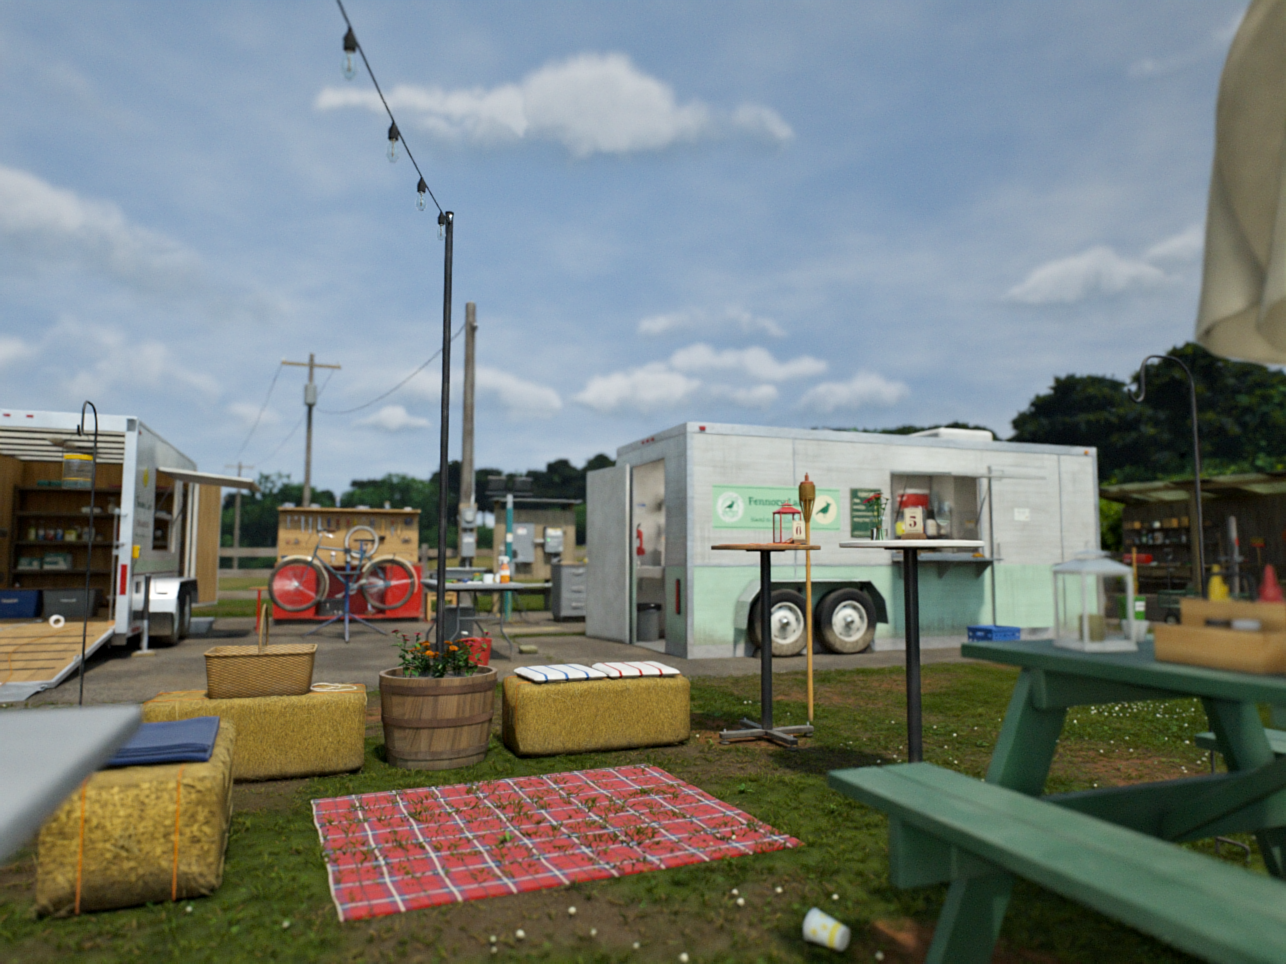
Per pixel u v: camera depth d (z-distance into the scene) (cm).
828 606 855.8
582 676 426.6
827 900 241.3
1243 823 212.2
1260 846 223.4
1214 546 1524.2
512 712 427.5
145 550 883.8
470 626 969.4
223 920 227.2
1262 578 1428.1
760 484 865.4
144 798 237.0
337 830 301.1
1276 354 171.6
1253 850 281.9
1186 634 173.5
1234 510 1492.8
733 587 845.2
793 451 882.1
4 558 1082.9
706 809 327.7
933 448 947.8
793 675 709.5
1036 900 241.5
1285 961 106.4
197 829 241.6
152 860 236.7
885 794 181.8
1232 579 1240.2
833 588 886.8
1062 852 145.9
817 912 216.0
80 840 230.1
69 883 228.5
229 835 296.7
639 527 991.9
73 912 232.2
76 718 122.7
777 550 454.4
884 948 211.5
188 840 240.5
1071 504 1014.9
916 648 358.5
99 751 108.0
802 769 391.8
